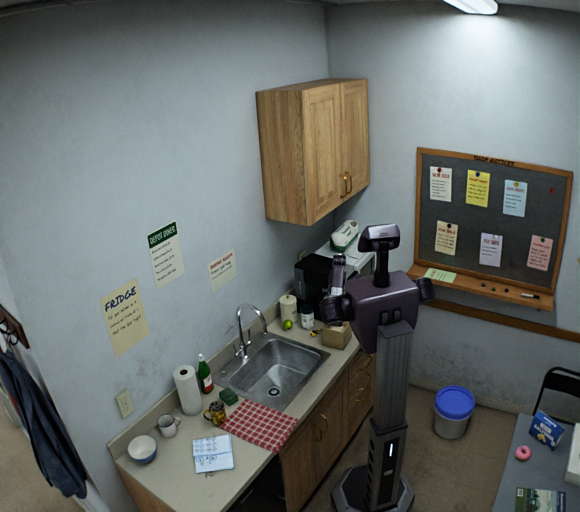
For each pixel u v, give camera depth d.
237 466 1.800
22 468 2.694
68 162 1.436
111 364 1.764
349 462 2.847
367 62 2.722
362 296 1.772
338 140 2.550
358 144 2.795
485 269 2.779
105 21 1.418
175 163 1.911
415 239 3.000
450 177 2.694
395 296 1.775
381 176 2.995
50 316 1.466
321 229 3.199
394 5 2.456
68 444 1.623
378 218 3.133
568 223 2.340
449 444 2.871
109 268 1.692
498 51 2.215
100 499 1.827
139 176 1.748
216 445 1.895
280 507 2.116
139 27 1.565
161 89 1.749
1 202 1.220
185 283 2.103
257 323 2.666
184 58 1.818
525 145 2.341
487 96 2.367
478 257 2.780
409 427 3.077
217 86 2.039
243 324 2.574
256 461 1.824
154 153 1.794
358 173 2.865
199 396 2.095
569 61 1.980
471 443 2.843
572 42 1.923
